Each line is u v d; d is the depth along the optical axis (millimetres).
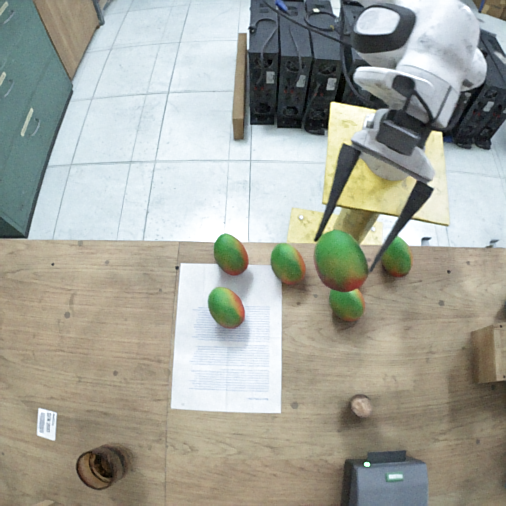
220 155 1888
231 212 1772
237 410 668
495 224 1736
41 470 613
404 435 641
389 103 436
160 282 760
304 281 756
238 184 1825
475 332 690
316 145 1904
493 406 648
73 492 600
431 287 746
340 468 624
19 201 1631
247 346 711
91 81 2129
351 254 458
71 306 743
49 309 740
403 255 688
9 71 1378
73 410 665
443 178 914
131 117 1999
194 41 2230
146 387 685
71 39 1936
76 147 1937
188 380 689
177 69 2131
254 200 1793
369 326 721
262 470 627
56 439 641
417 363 691
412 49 383
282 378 689
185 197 1805
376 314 729
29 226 1755
